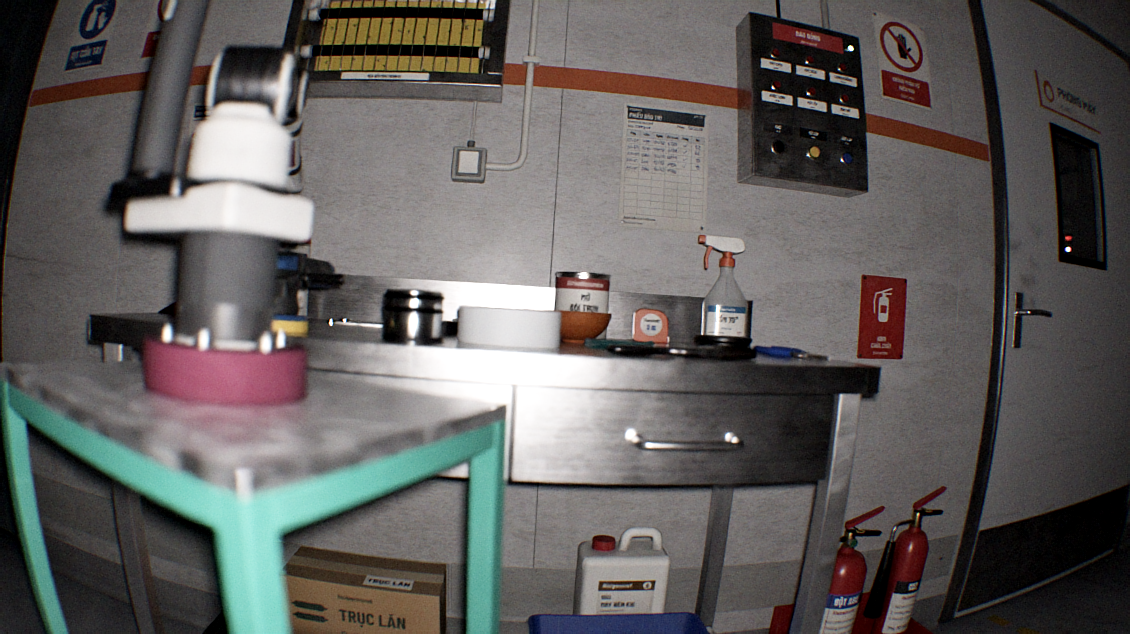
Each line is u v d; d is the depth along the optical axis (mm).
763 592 1556
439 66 1490
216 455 338
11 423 445
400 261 1504
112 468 363
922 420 1610
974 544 1620
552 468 868
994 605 1634
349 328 1125
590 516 1529
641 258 1550
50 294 1410
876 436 1596
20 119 1395
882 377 1600
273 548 334
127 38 1442
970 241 1635
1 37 3922
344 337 891
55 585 1269
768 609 1564
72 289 1419
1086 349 1677
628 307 1454
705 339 1151
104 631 1165
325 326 1123
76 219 1423
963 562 1620
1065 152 3394
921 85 1628
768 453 893
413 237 1508
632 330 1454
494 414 638
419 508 1496
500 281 1522
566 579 1514
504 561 1510
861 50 1615
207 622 1427
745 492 1562
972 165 1642
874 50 1620
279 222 553
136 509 836
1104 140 1713
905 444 1605
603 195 1545
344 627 1172
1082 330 1675
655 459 879
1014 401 1637
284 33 1486
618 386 865
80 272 1423
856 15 1618
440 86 1407
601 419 874
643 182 1550
